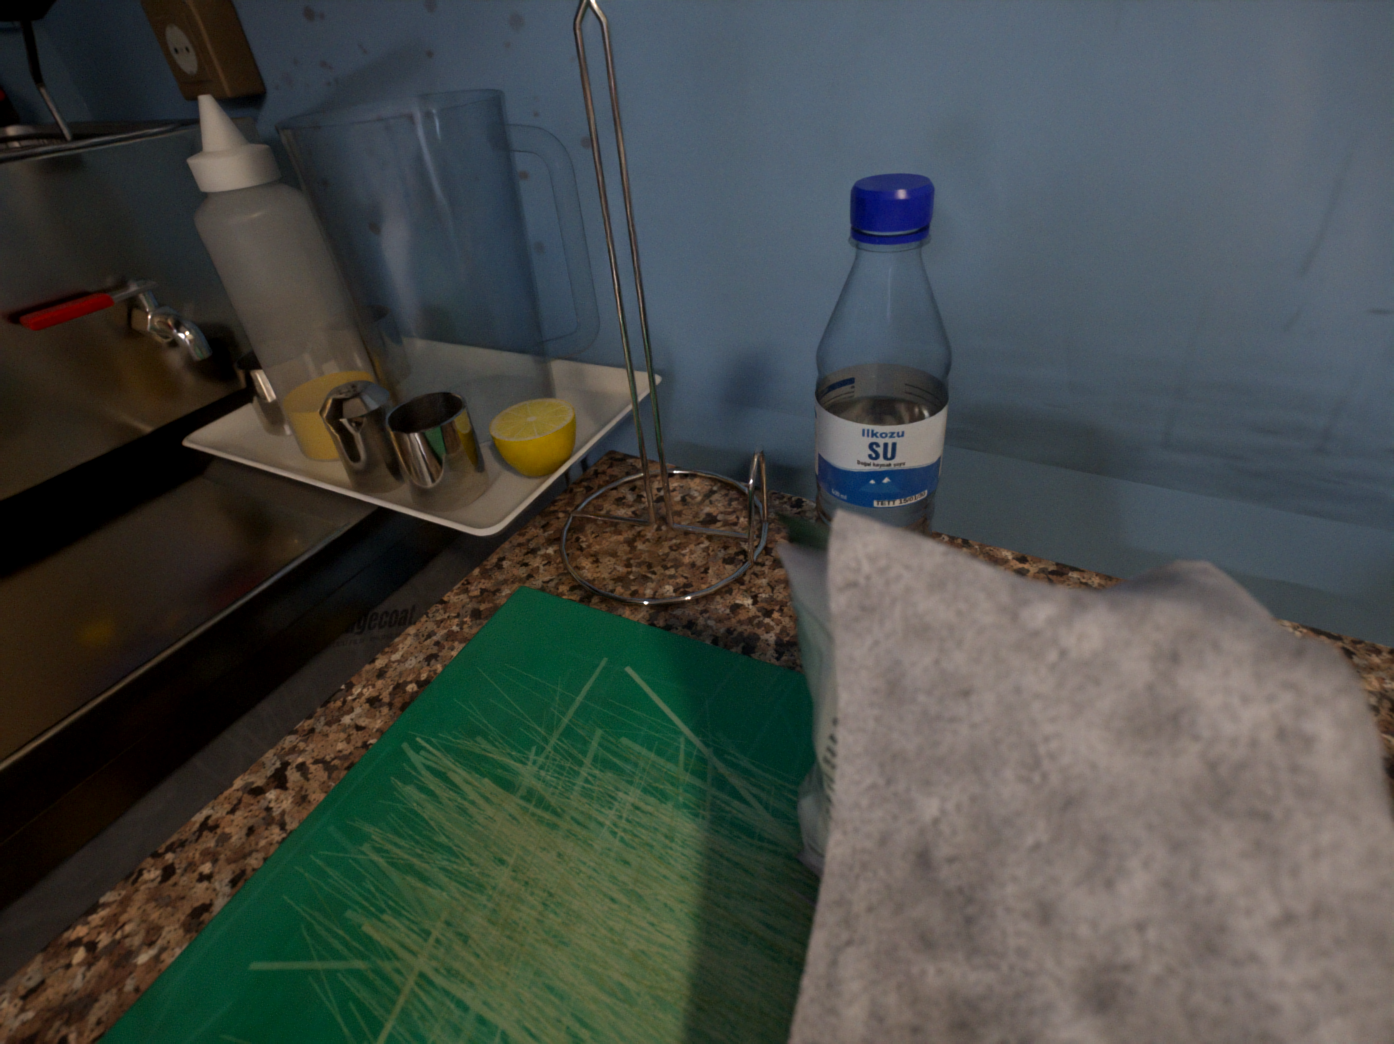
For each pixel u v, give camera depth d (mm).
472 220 618
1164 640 125
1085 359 416
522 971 246
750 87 435
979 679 139
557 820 290
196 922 285
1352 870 109
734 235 494
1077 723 129
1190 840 117
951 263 427
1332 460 379
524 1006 237
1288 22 306
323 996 247
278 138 699
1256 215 343
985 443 477
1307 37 305
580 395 579
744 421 577
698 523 464
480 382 619
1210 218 352
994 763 138
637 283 367
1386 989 104
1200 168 344
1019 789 135
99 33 763
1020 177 385
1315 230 335
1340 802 111
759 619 388
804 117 428
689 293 539
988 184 395
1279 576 423
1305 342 359
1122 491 445
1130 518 451
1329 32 301
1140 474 434
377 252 711
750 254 495
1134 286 384
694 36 437
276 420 564
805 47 407
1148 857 120
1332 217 330
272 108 680
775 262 488
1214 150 338
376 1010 241
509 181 574
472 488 461
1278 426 383
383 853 286
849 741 161
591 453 699
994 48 361
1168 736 121
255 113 697
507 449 454
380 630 527
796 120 431
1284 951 109
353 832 295
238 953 261
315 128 663
